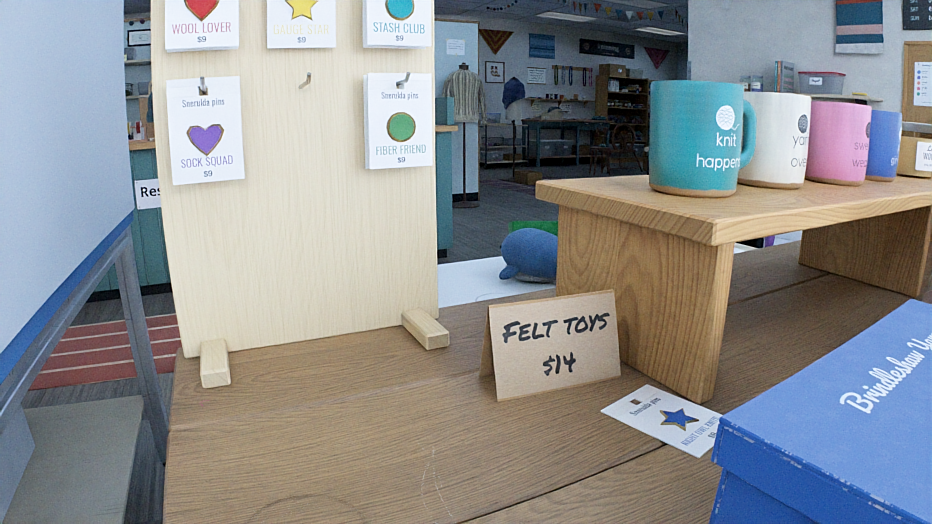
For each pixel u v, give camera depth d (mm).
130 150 2653
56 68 661
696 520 264
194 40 381
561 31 10457
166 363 2075
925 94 2579
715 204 392
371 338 518
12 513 825
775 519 178
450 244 3746
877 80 2867
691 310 384
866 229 649
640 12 7855
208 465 308
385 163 478
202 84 376
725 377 426
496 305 407
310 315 504
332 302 511
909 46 2613
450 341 512
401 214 524
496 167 10059
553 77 10603
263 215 464
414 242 537
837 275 698
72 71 746
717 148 407
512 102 7716
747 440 185
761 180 492
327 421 370
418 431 361
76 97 774
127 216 1211
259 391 408
